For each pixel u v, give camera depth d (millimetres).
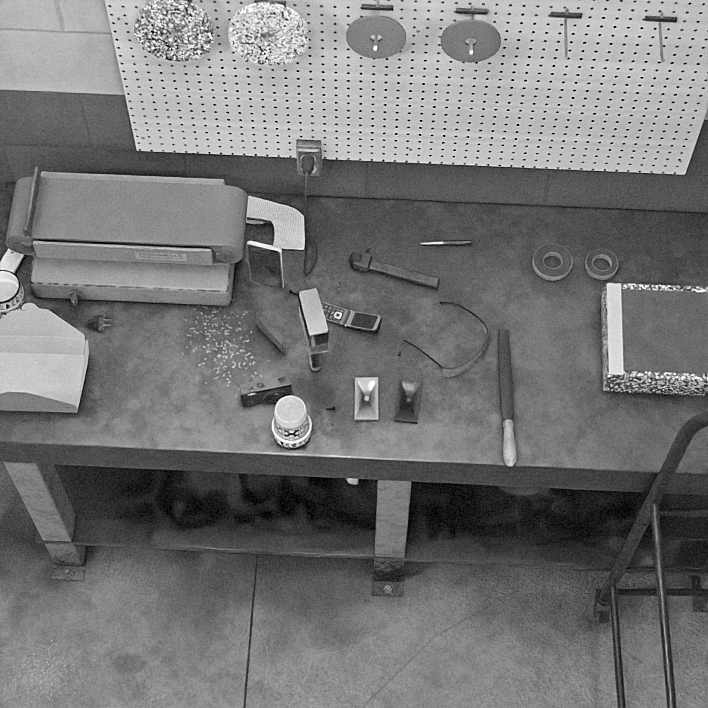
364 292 3479
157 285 3406
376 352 3412
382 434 3324
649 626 4066
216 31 3048
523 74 3120
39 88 3286
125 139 3439
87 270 3423
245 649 4037
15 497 4224
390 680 4001
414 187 3552
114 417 3341
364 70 3134
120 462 3385
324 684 3996
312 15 2990
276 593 4104
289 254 3523
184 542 3956
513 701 3977
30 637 4050
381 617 4076
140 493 4015
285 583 4117
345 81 3170
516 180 3505
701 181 3471
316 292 3190
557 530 3972
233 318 3449
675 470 3178
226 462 3355
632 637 4053
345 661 4023
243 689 3990
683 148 3319
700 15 2932
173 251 3303
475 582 4119
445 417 3342
